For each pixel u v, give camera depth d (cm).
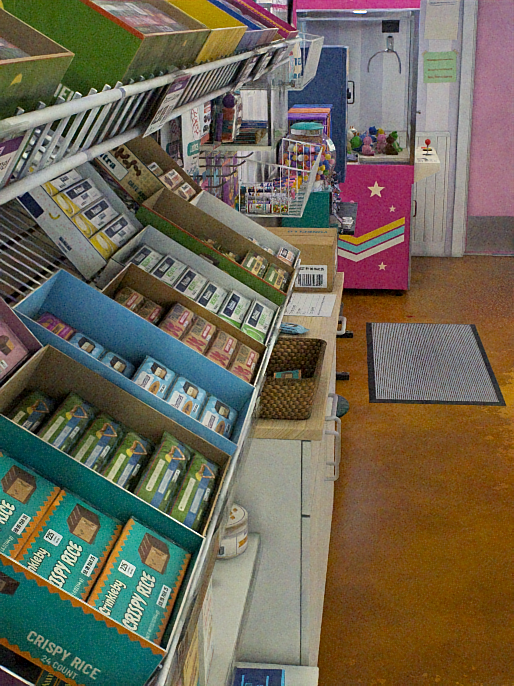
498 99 663.7
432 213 685.4
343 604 285.4
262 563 198.3
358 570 302.9
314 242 278.3
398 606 284.1
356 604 285.3
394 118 668.9
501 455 380.6
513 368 473.9
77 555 71.5
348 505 343.3
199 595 124.1
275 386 189.0
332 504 318.0
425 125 667.8
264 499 193.6
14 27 40.4
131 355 110.0
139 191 160.4
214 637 162.1
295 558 197.0
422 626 274.5
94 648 64.9
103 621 64.1
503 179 680.0
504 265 668.3
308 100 509.3
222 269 146.1
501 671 255.0
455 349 499.6
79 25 51.8
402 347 503.6
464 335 523.5
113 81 52.5
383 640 268.6
